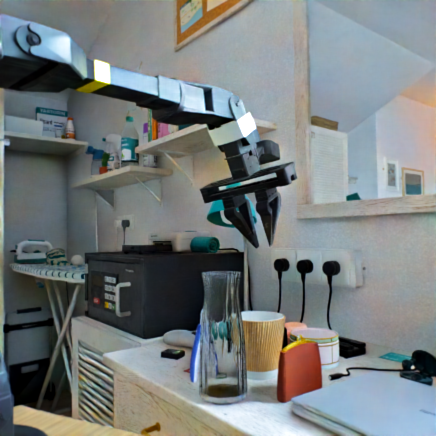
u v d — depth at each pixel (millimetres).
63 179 2827
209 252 1240
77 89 450
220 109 566
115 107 2224
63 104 2845
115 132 2220
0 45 329
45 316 2723
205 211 1570
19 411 635
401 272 961
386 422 530
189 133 1307
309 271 1113
